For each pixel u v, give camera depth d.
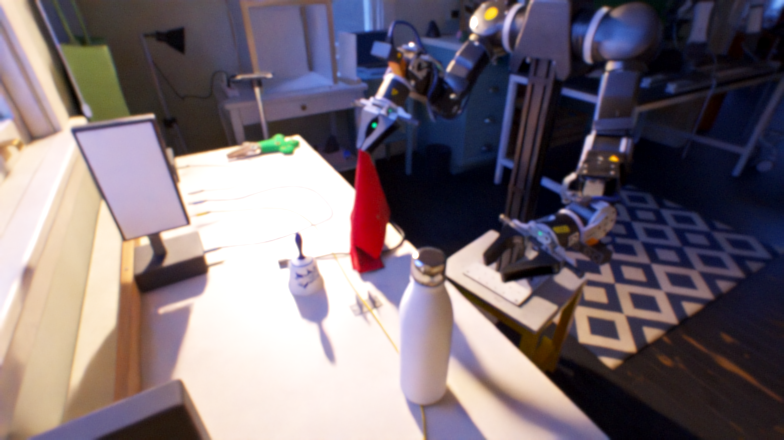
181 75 2.251
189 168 1.276
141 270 0.751
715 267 1.958
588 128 3.507
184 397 0.223
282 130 2.704
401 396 0.574
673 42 3.169
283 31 2.289
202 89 2.339
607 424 1.280
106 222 0.994
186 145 2.214
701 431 1.258
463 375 0.604
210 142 2.504
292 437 0.524
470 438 0.521
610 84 0.736
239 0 1.824
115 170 0.677
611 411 1.319
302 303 0.741
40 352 0.587
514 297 1.113
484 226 2.305
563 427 0.533
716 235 2.199
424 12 2.819
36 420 0.525
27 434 0.497
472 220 2.363
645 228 2.266
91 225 1.015
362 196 0.784
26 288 0.499
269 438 0.523
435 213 2.436
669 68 2.353
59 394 0.603
